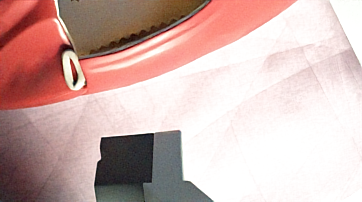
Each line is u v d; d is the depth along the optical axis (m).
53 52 0.229
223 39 0.235
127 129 0.281
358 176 0.316
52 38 0.225
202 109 0.287
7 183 0.275
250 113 0.293
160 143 0.119
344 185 0.316
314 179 0.310
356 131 0.309
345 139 0.308
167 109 0.283
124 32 0.261
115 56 0.218
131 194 0.111
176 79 0.280
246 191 0.303
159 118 0.283
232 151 0.296
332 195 0.315
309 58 0.292
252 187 0.304
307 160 0.307
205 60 0.281
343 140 0.308
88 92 0.235
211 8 0.222
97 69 0.222
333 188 0.314
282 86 0.293
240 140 0.295
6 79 0.239
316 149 0.306
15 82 0.240
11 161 0.272
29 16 0.224
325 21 0.289
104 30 0.259
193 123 0.287
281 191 0.308
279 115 0.297
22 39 0.227
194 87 0.283
